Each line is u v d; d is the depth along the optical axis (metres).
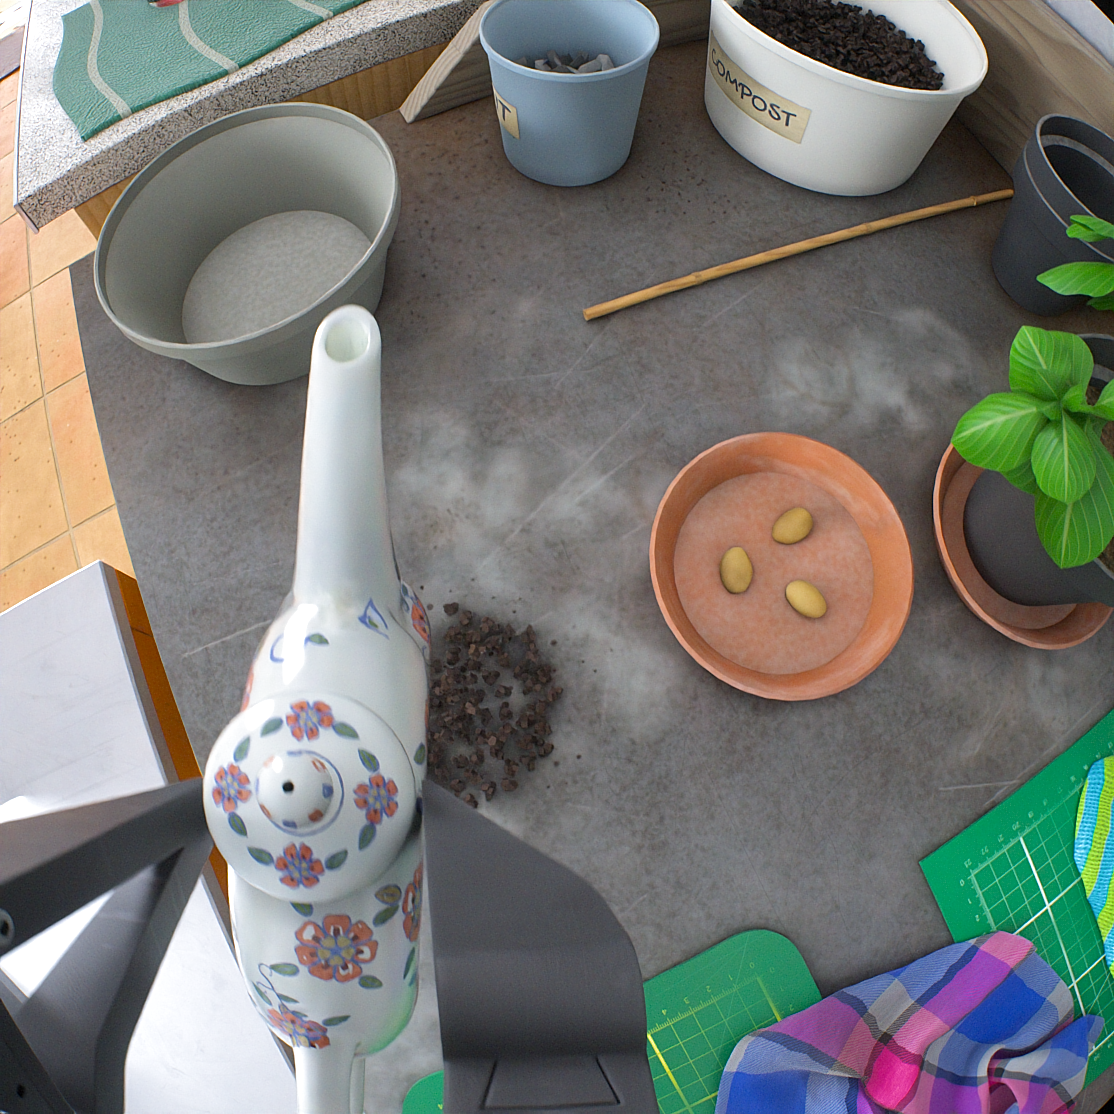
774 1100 0.257
